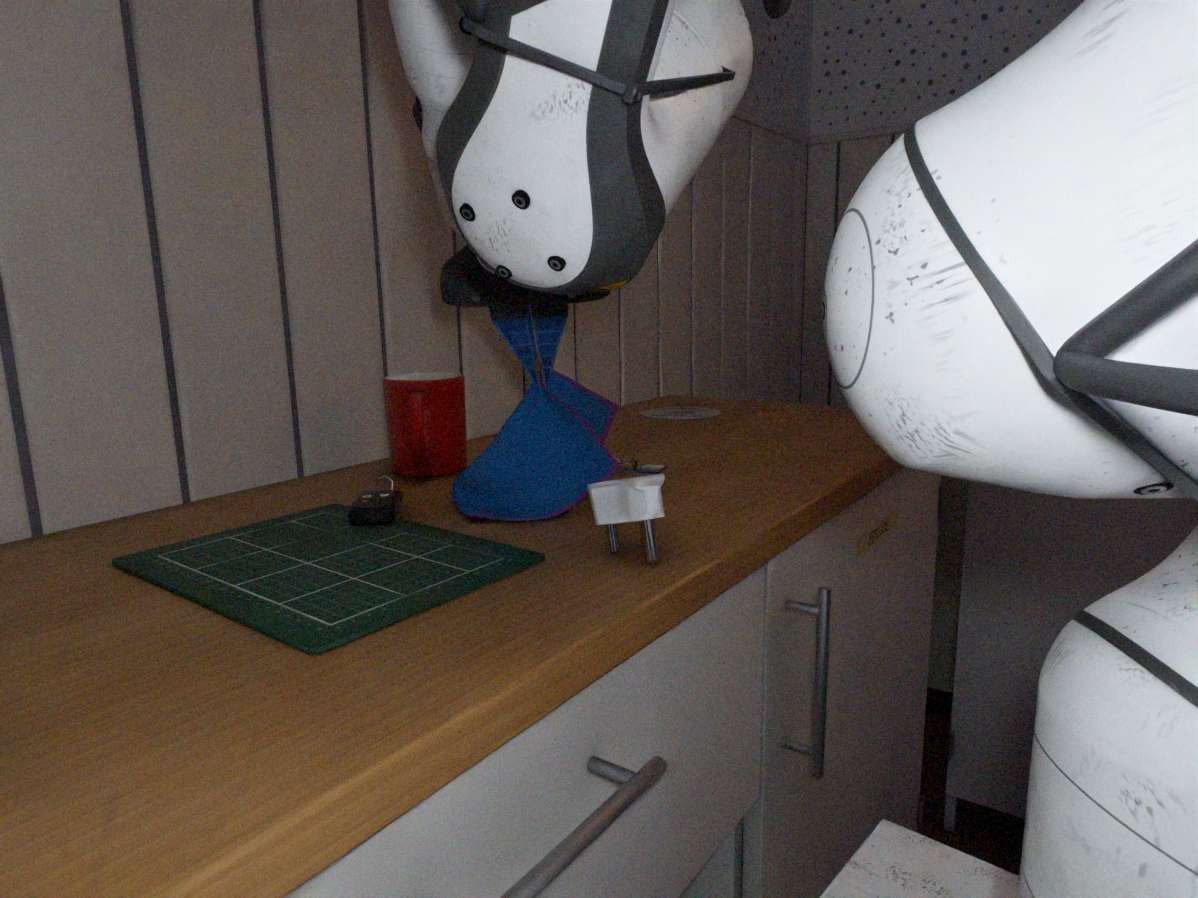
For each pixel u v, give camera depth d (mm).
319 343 799
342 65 789
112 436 648
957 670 1367
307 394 793
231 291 719
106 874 245
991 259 170
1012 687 1319
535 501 639
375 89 824
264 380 754
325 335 804
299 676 371
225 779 292
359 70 806
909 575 1017
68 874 245
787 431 990
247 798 281
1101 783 224
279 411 770
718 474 764
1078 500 1217
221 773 296
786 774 706
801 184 1772
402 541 561
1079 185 163
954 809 1431
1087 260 163
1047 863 248
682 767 535
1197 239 139
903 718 1070
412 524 603
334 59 781
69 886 240
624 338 1250
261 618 430
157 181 658
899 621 997
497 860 381
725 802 601
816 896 819
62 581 503
